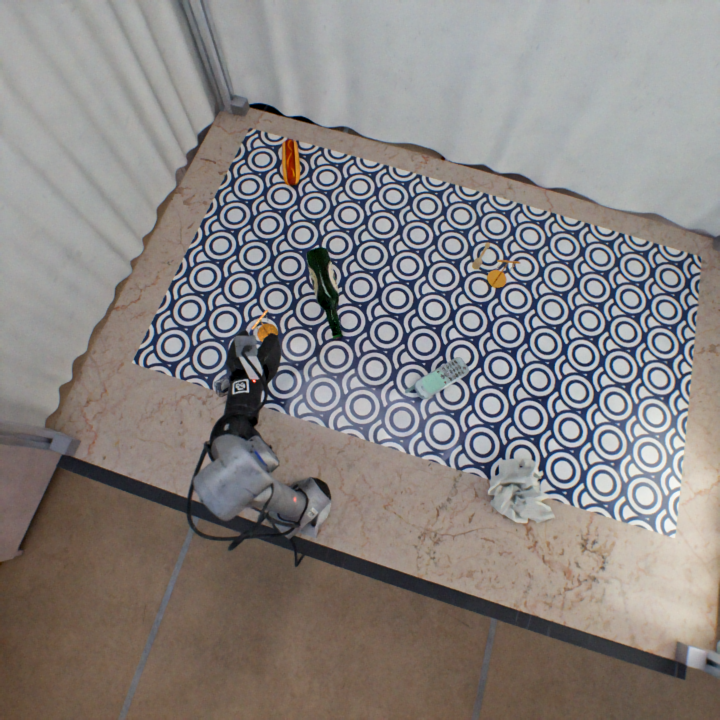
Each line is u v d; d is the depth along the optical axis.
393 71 1.010
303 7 0.929
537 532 0.930
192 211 1.136
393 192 1.170
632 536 0.933
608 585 0.903
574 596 0.895
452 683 1.445
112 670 1.423
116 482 0.936
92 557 1.522
